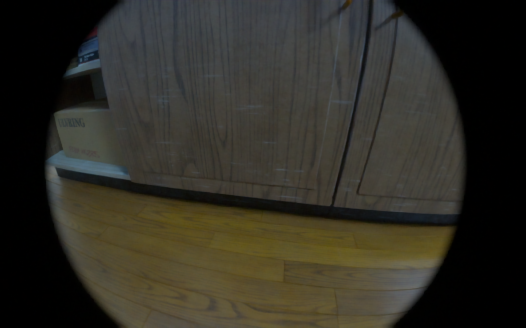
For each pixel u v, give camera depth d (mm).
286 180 445
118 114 444
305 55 321
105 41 362
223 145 431
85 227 489
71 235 452
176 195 630
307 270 408
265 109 377
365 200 437
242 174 459
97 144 597
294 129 386
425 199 407
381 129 354
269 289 370
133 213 560
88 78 835
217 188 496
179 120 421
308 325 305
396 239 475
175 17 322
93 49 469
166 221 538
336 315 318
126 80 396
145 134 454
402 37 274
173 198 636
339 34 298
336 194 445
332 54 312
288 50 322
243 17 308
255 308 335
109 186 678
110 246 442
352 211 539
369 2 276
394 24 270
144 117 433
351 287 367
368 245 464
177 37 339
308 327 302
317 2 278
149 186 634
